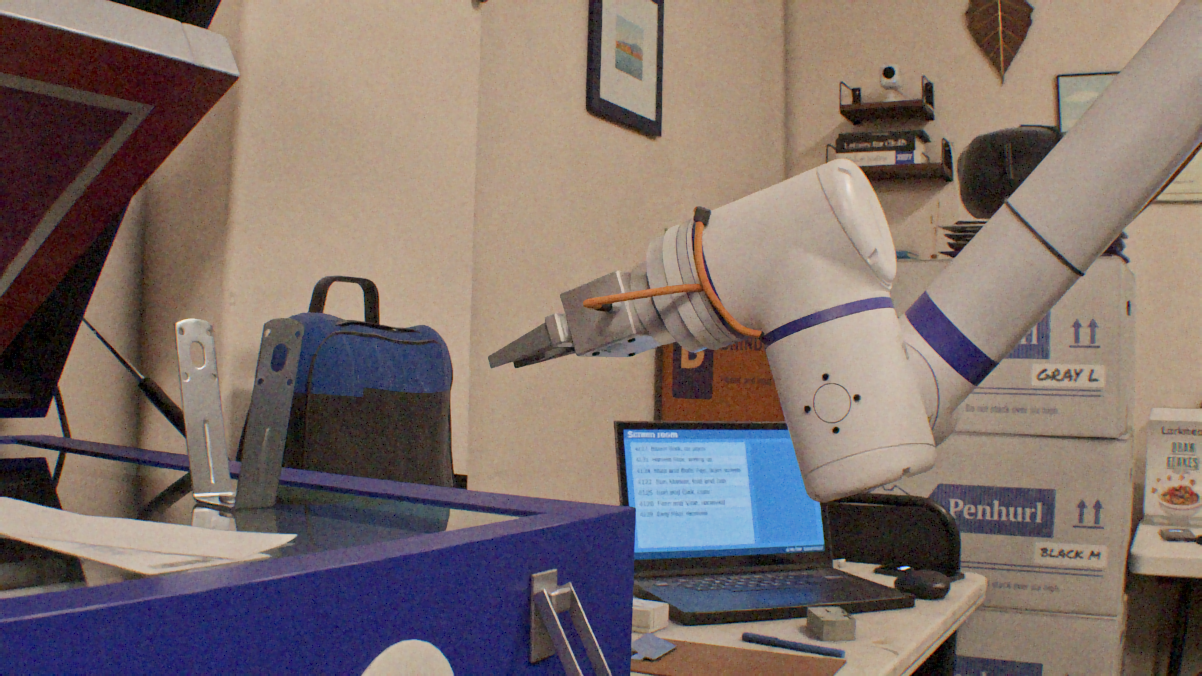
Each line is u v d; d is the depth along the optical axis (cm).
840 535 198.1
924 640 139.8
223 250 118.7
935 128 285.9
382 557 49.4
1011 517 194.1
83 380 119.5
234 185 118.8
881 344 74.7
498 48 189.1
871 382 73.8
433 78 148.0
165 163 125.2
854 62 298.5
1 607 34.3
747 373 227.9
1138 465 254.5
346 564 47.4
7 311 77.5
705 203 262.1
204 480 66.7
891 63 292.7
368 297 123.4
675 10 248.4
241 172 119.2
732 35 276.7
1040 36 270.5
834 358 74.4
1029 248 80.2
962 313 82.8
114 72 61.1
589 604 65.2
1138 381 255.4
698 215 80.0
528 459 198.6
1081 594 186.3
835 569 179.0
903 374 75.0
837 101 301.0
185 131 69.6
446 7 150.1
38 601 35.8
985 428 197.6
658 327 84.2
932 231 278.5
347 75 133.5
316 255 129.7
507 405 192.8
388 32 139.8
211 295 119.5
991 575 195.4
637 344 87.7
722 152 270.7
